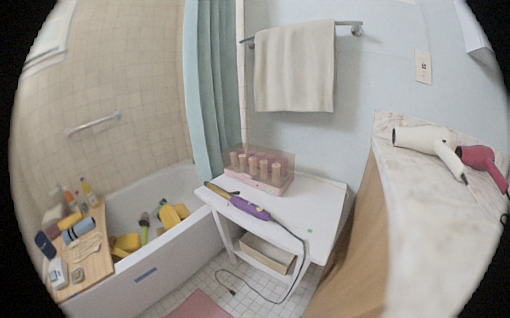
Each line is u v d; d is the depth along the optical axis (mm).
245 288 589
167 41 815
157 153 1015
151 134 943
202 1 356
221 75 575
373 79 354
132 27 528
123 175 782
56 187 272
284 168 505
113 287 213
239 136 717
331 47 329
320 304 253
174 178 1090
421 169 178
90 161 543
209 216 652
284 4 401
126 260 319
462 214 54
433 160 203
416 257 56
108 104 601
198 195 493
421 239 68
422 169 177
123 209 732
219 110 593
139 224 742
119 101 667
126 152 787
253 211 374
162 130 1018
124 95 688
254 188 524
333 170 552
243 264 738
